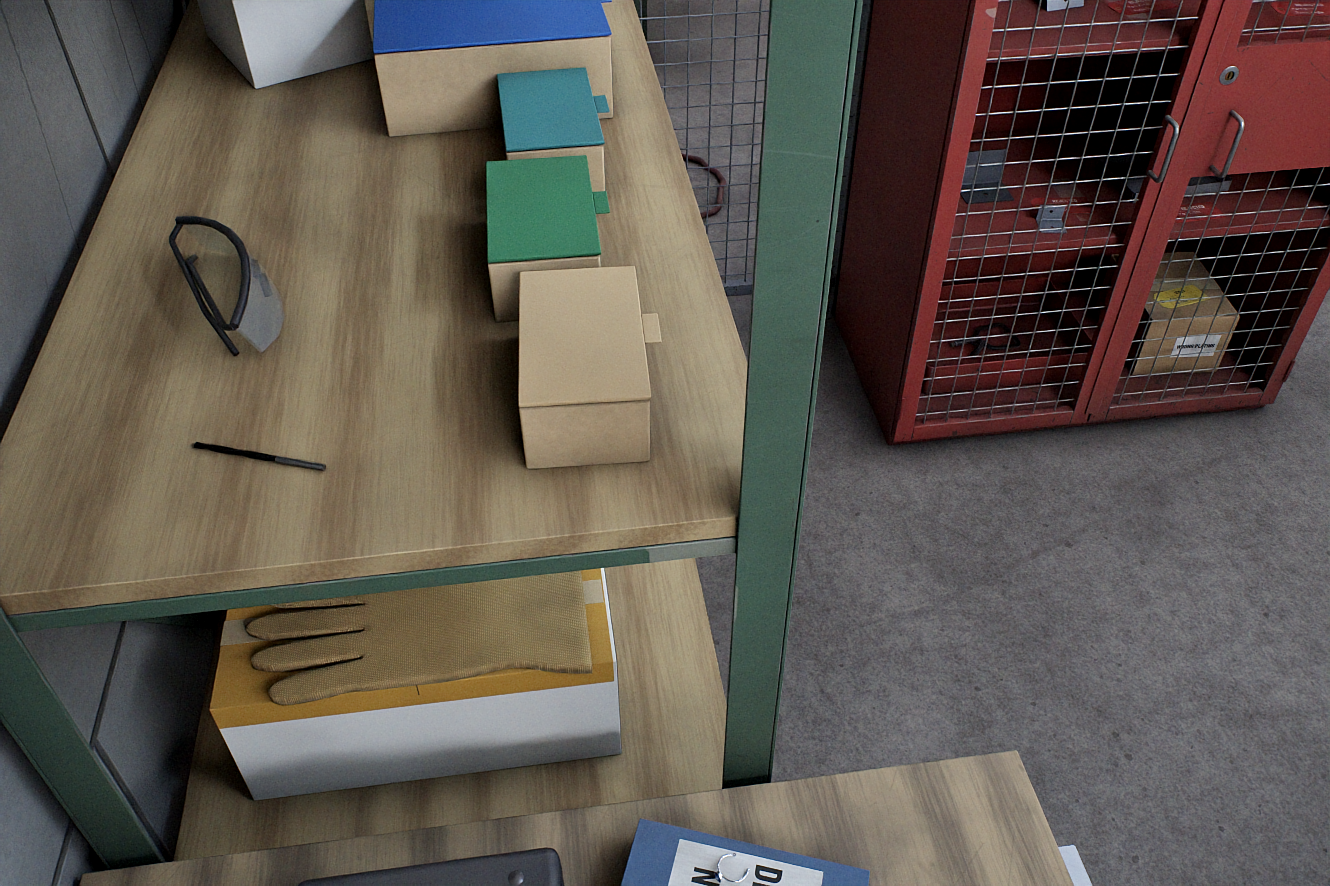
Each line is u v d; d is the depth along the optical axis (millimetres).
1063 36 1948
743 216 3211
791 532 625
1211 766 1913
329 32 1010
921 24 2047
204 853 875
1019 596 2186
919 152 2123
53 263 806
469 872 676
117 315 754
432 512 619
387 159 909
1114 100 2524
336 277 786
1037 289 2760
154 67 1078
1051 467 2451
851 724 1976
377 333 739
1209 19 1887
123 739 846
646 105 978
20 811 681
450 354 722
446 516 617
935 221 2086
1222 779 1895
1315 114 2045
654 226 834
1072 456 2476
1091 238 2208
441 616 871
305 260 802
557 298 682
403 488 633
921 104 2087
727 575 2228
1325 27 1973
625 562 627
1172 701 2009
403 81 907
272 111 972
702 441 661
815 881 701
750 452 578
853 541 2293
